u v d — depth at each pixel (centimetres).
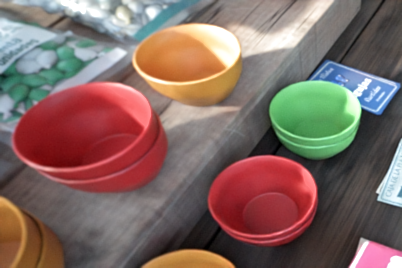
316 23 42.8
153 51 33.3
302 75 45.4
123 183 26.0
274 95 40.3
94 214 28.3
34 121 25.7
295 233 30.8
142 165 25.8
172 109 34.4
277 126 35.0
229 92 34.3
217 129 33.3
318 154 37.1
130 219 28.2
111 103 28.5
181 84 29.5
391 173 40.1
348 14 51.9
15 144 23.7
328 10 44.6
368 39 52.6
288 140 36.0
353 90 46.3
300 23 42.3
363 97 45.7
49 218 27.9
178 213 31.9
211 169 34.2
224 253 34.6
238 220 33.8
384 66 49.6
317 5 44.3
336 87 38.6
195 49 35.5
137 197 29.3
